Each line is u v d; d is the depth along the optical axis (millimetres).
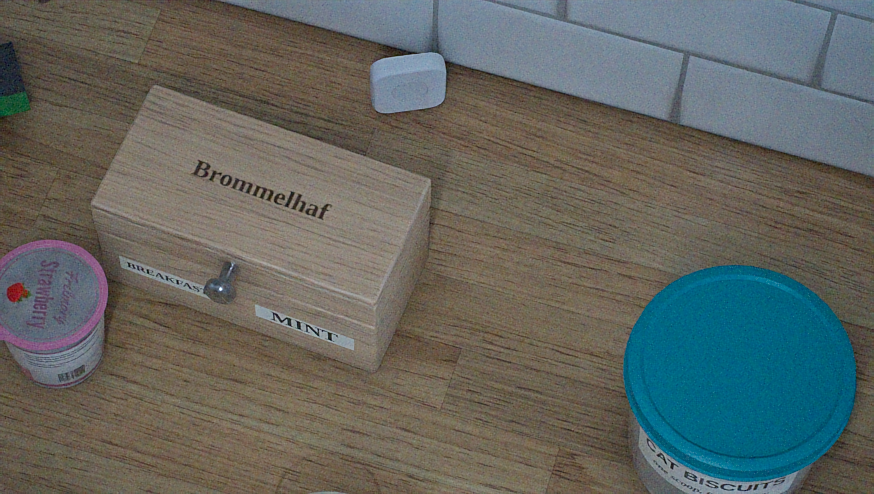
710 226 1458
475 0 1441
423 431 1389
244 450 1381
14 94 1463
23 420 1386
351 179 1366
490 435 1389
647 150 1482
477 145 1481
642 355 1305
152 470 1373
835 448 1389
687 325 1315
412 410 1395
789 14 1359
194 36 1514
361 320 1352
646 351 1307
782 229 1458
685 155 1481
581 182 1470
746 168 1478
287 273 1337
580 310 1428
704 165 1478
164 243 1362
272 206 1356
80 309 1346
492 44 1473
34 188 1460
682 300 1322
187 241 1351
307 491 1370
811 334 1314
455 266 1441
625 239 1452
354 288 1332
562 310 1428
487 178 1470
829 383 1300
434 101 1486
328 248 1344
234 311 1403
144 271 1402
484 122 1489
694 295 1324
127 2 1526
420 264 1425
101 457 1377
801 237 1455
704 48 1411
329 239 1347
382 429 1389
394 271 1351
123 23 1518
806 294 1323
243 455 1379
